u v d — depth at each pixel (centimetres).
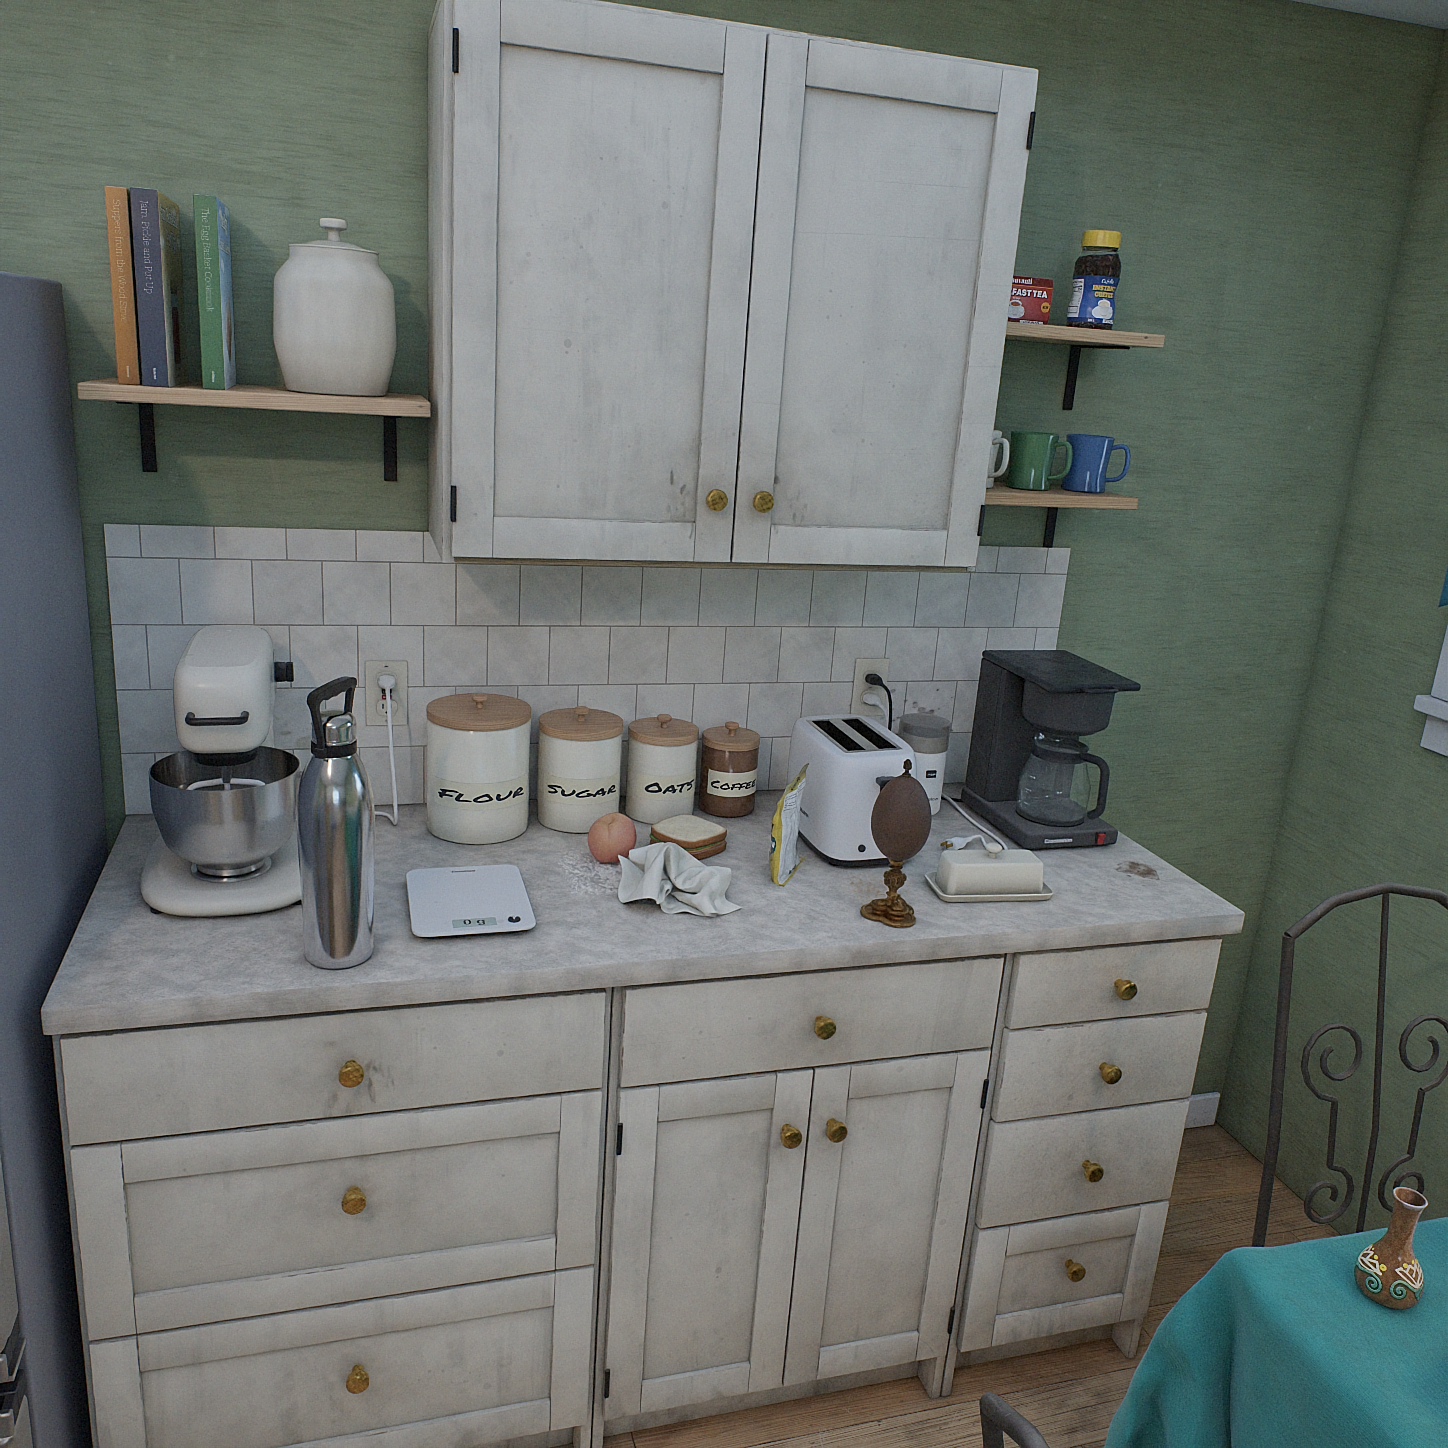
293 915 172.4
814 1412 207.8
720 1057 176.4
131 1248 159.5
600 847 193.7
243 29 176.3
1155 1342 145.8
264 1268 166.0
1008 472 221.2
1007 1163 198.5
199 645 175.3
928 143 177.1
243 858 170.0
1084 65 213.4
